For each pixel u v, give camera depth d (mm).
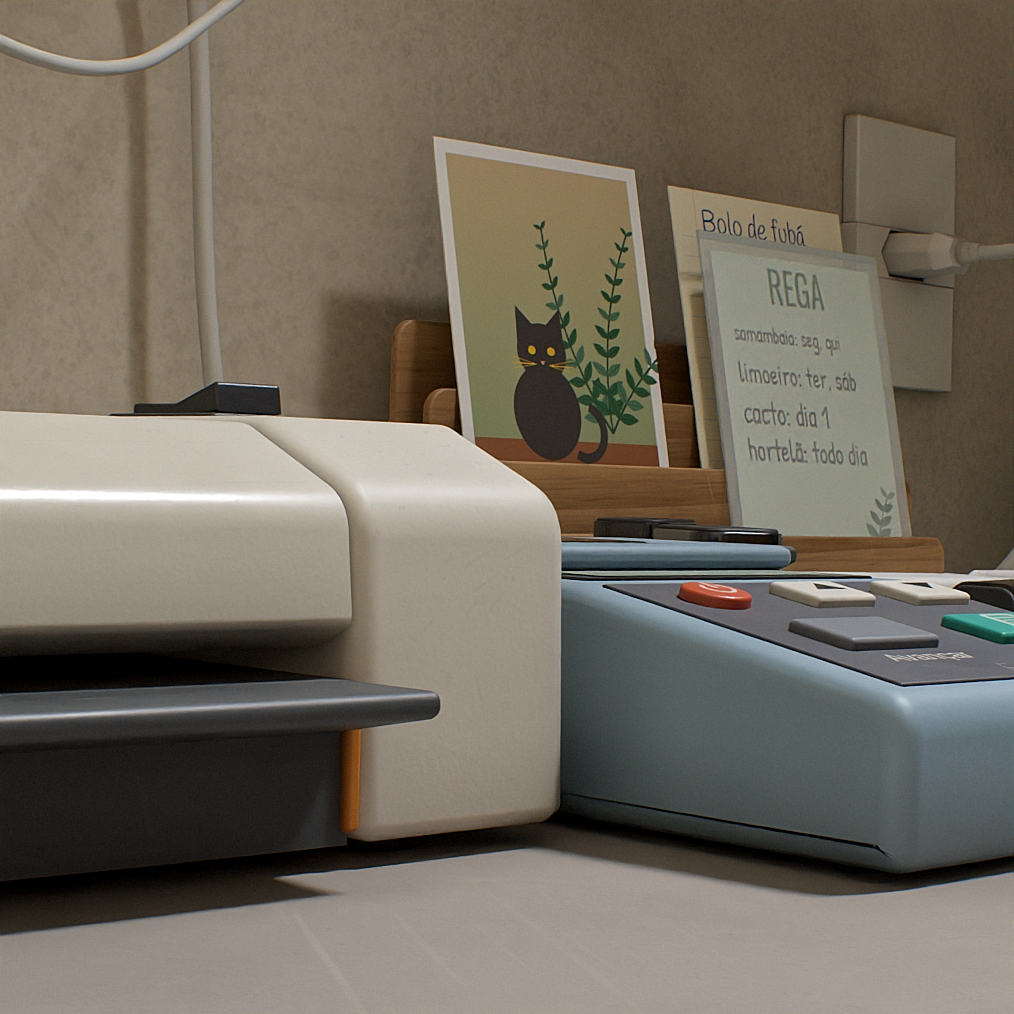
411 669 367
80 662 374
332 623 357
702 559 480
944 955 303
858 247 1011
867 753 356
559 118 893
